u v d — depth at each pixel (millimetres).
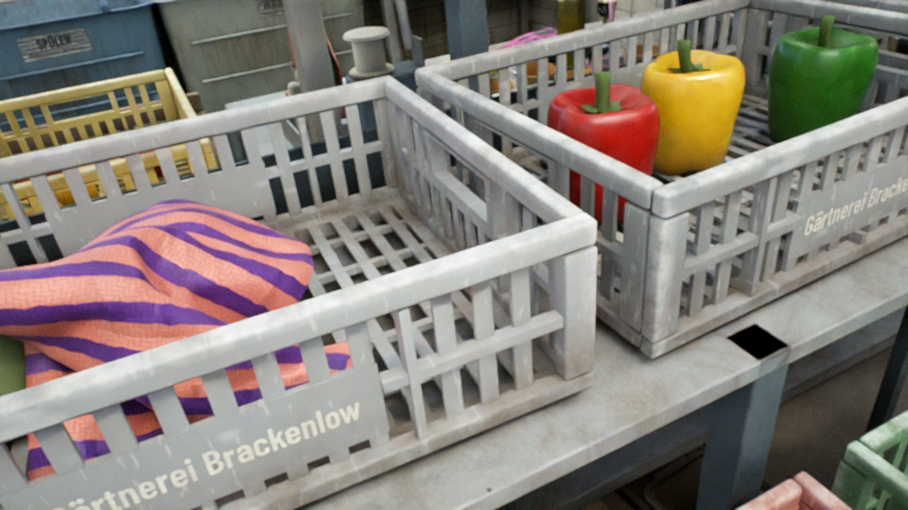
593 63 650
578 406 388
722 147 571
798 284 444
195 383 348
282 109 529
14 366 354
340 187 581
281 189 611
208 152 815
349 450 355
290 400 308
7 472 266
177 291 376
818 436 1610
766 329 431
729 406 442
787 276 441
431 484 349
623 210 514
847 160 426
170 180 518
